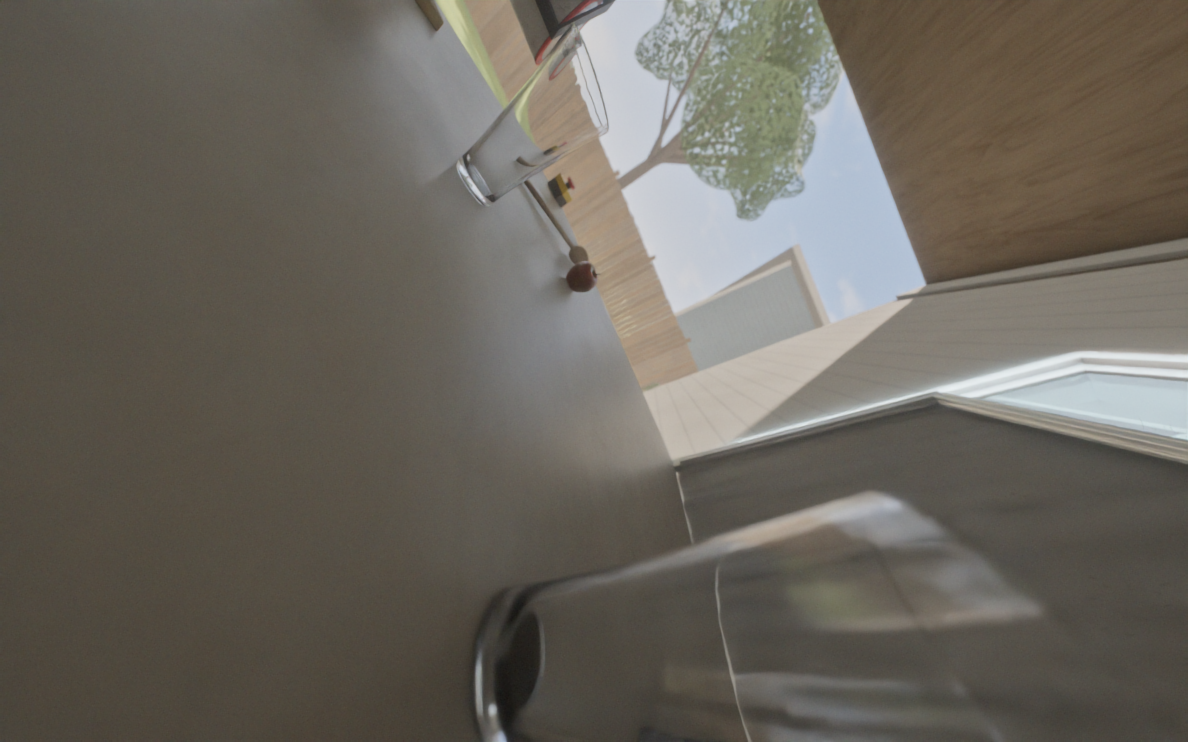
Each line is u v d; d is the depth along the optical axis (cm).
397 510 9.0
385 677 7.2
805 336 254.6
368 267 11.8
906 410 80.9
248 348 7.3
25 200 5.2
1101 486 46.1
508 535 13.1
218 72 9.3
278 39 12.2
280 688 5.7
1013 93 150.8
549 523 16.5
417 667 7.9
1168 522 38.9
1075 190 144.6
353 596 7.2
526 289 29.4
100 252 5.7
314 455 7.6
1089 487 46.6
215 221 7.7
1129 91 120.9
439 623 8.9
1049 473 50.4
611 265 699.7
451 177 23.1
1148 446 45.0
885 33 192.5
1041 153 150.1
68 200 5.6
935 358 120.7
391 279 12.7
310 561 6.8
